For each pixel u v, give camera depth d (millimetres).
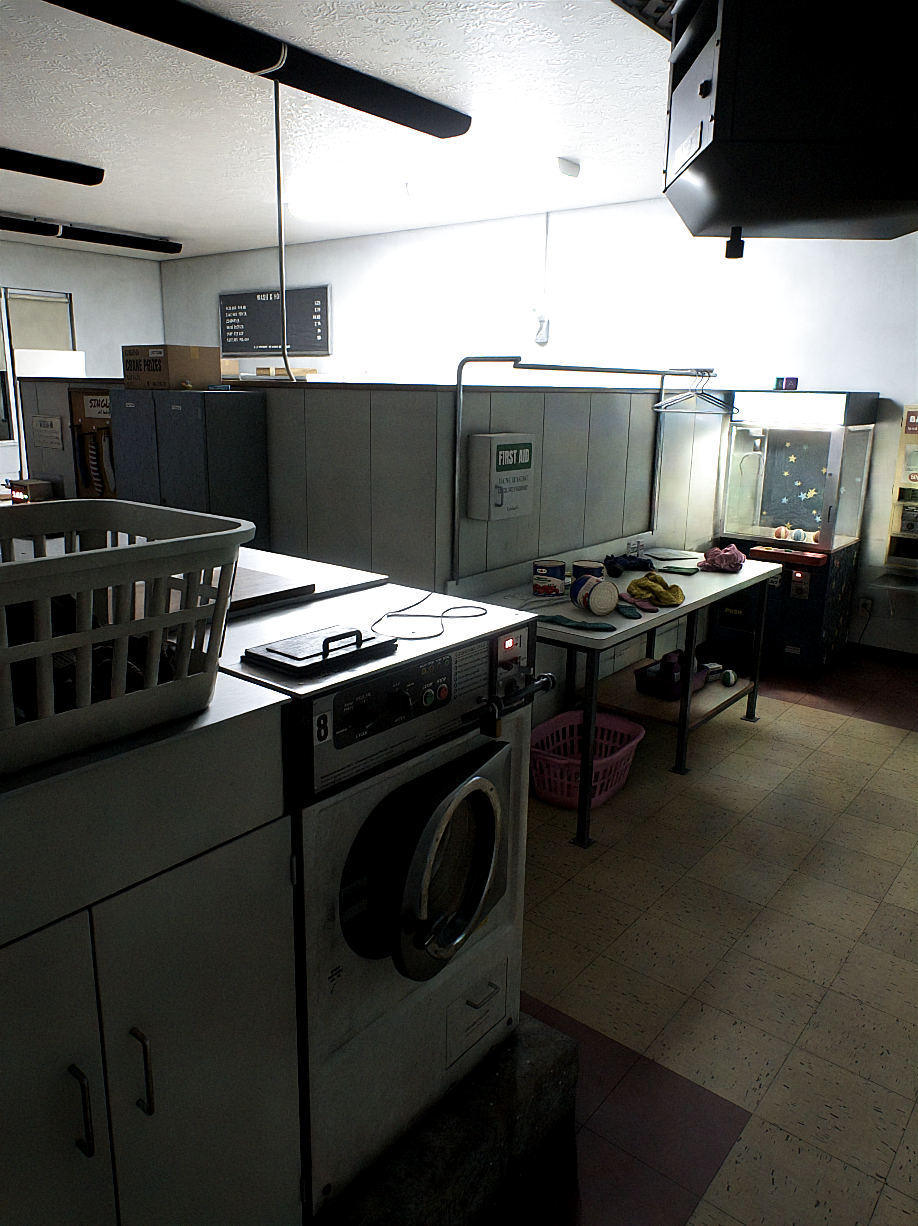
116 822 1156
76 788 1103
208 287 9589
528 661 1866
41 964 1103
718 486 5653
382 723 1540
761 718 4807
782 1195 1961
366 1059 1659
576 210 6672
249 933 1373
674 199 1459
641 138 4772
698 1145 2086
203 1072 1345
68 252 9243
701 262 6141
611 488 4570
